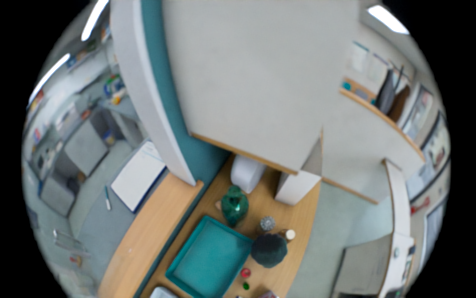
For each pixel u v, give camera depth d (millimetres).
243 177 401
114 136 2173
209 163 483
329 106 127
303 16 66
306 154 198
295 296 763
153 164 505
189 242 380
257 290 303
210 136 282
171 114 242
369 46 1060
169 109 231
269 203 499
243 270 343
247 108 190
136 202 399
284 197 464
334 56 83
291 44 98
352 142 1003
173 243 398
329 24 58
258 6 74
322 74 106
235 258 376
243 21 95
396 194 566
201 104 224
